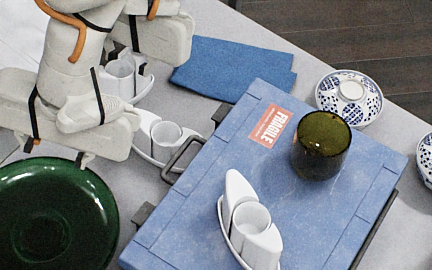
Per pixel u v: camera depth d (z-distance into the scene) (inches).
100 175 49.32
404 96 97.07
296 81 54.66
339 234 40.84
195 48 55.38
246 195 38.17
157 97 53.08
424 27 103.91
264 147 43.61
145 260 39.34
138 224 41.19
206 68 54.52
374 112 50.37
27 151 40.78
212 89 53.32
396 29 103.37
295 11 104.00
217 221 40.79
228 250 39.89
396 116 53.51
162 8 44.29
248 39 56.57
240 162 42.95
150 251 39.58
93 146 39.31
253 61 55.09
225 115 45.55
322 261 39.90
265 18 102.93
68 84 35.70
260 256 37.11
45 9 32.87
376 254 47.48
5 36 61.20
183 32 45.72
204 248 39.87
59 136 39.14
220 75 54.25
